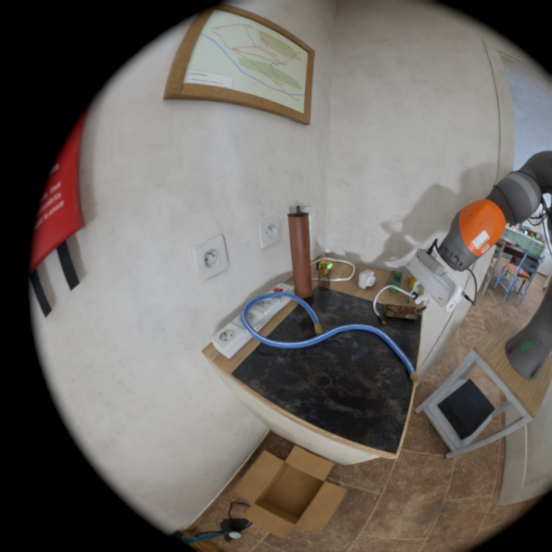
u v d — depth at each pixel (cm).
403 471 59.7
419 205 61.1
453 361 125.1
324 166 65.7
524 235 303.7
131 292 18.7
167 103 11.1
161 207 20.8
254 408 44.7
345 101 49.4
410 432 81.3
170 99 11.0
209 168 26.7
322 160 62.9
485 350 53.1
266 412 37.0
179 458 24.1
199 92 13.9
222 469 41.9
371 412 27.4
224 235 36.3
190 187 24.7
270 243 50.5
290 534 24.4
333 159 65.5
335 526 31.7
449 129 40.8
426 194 57.8
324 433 24.1
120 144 8.1
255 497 36.5
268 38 13.7
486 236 32.1
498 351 51.5
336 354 38.9
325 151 62.5
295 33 17.1
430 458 63.5
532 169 24.5
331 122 56.7
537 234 293.9
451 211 56.4
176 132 16.6
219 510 27.3
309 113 42.4
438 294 40.1
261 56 17.6
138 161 13.1
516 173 26.0
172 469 19.7
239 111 25.3
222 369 32.7
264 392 29.8
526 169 26.4
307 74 32.3
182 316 30.2
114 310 15.5
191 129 18.8
